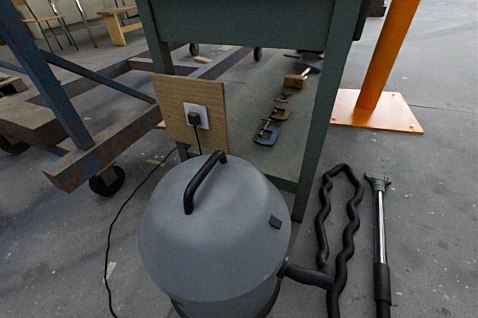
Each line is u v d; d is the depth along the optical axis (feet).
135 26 11.371
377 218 2.633
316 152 1.992
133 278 2.382
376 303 2.072
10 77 6.914
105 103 5.832
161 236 1.251
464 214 2.716
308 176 2.211
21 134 3.000
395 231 2.604
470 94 4.985
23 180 3.706
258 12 1.528
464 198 2.893
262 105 3.714
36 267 2.543
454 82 5.493
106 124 4.975
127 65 5.935
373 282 2.208
